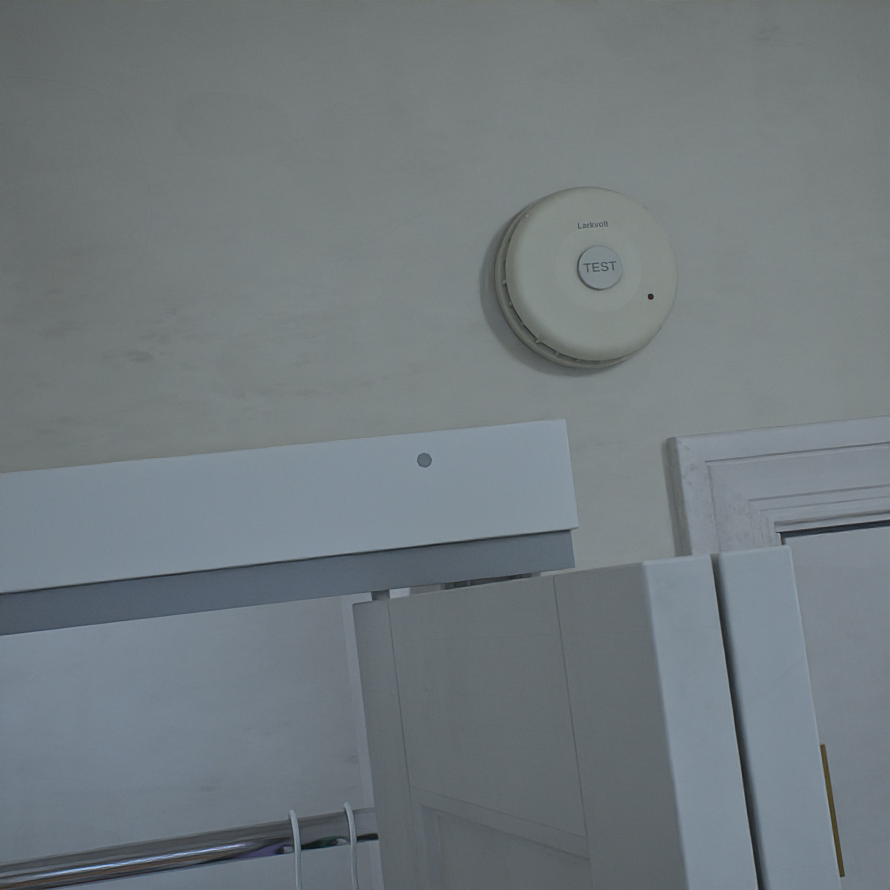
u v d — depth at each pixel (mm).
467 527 1043
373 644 1020
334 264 1122
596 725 662
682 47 1191
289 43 1135
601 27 1181
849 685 1156
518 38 1168
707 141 1186
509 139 1157
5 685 1931
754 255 1182
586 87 1173
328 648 2008
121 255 1095
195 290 1102
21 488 994
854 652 1159
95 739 1943
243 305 1107
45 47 1102
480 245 1144
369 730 1051
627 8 1187
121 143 1104
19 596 995
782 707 607
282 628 2000
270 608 2000
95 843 1928
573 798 697
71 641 1951
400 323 1126
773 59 1204
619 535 1137
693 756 598
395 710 980
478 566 1051
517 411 1134
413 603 920
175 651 1973
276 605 2002
